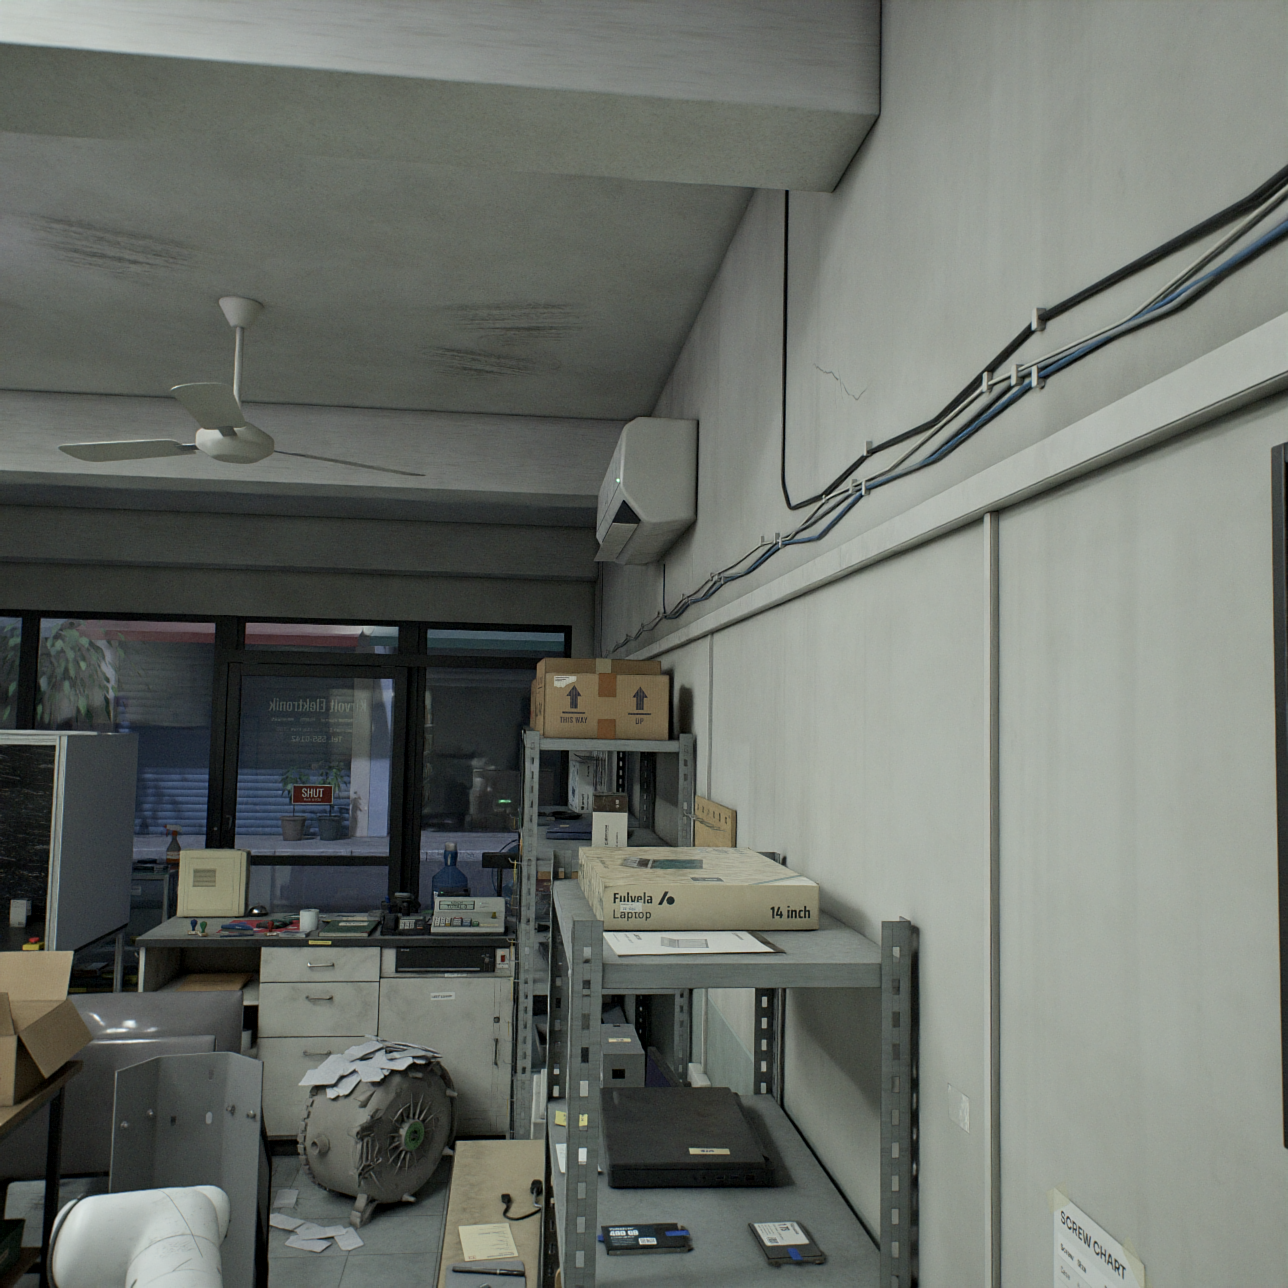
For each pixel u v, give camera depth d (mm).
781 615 2167
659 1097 1933
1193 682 850
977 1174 1210
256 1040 5068
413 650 7153
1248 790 783
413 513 6687
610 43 1605
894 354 1552
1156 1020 886
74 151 2430
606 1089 1969
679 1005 3063
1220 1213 803
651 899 1563
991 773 1182
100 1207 1111
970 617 1267
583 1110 1337
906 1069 1382
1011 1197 1129
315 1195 4419
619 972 1355
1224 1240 798
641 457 3208
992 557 1196
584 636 7271
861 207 1725
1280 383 745
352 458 4383
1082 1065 997
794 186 1867
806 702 1965
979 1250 1201
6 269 3093
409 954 4857
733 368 2731
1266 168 784
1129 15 969
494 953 4964
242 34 1549
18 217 2764
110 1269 1088
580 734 3135
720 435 2883
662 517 3203
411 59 1573
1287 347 723
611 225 2732
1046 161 1115
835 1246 1479
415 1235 4096
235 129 1724
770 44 1631
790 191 2192
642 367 3825
